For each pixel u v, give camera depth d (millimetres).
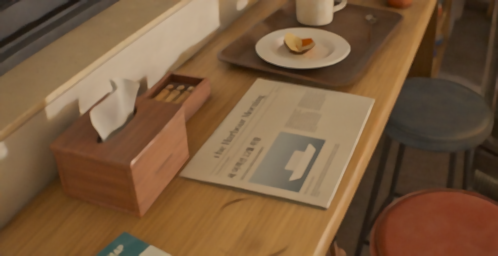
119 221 675
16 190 690
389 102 891
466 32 3398
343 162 747
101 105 663
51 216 684
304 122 830
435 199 1109
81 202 707
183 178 742
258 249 628
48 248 636
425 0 1258
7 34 832
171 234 653
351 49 1038
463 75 2922
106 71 825
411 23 1144
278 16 1169
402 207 1096
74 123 711
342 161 749
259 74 976
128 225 668
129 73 882
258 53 1002
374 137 818
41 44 845
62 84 742
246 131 820
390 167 2285
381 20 1152
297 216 671
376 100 888
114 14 949
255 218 672
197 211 686
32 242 644
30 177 712
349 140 789
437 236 1023
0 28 815
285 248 627
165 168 718
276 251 624
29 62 808
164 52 965
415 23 1144
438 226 1045
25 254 627
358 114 845
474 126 1323
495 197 1938
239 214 679
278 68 984
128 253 623
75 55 817
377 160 2330
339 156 759
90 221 676
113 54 833
